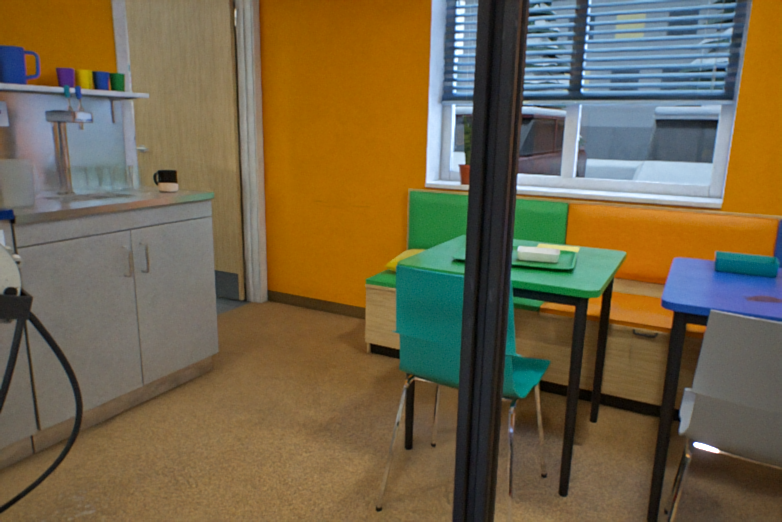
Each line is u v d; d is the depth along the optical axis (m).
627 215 2.829
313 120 3.660
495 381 0.313
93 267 2.235
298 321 3.701
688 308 1.651
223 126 3.849
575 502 1.958
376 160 3.504
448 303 1.641
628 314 2.518
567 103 3.063
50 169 2.624
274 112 3.789
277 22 3.646
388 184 3.497
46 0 2.541
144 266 2.442
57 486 1.986
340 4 3.418
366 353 3.203
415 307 1.704
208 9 3.718
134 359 2.456
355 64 3.447
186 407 2.555
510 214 0.301
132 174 3.017
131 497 1.936
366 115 3.478
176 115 4.008
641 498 1.987
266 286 4.083
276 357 3.123
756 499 1.995
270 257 4.041
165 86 4.000
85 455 2.173
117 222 2.303
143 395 2.584
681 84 2.823
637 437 2.383
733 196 2.670
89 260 2.217
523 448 2.283
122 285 2.359
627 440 2.358
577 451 2.270
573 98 3.050
